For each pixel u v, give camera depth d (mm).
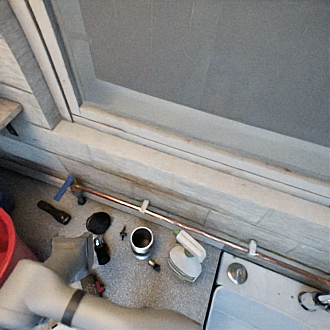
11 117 642
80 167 835
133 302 811
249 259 937
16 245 635
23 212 950
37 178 1015
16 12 502
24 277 367
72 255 549
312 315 861
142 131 652
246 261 934
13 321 347
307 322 850
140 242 909
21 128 764
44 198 983
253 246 781
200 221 835
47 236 907
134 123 653
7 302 353
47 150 821
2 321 345
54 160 863
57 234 898
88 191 858
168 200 798
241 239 828
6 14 495
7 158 1001
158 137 647
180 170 666
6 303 353
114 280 841
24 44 543
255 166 604
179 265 763
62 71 586
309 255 746
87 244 603
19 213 947
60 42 535
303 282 917
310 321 852
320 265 769
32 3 479
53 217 923
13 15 507
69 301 354
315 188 592
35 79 597
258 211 659
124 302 810
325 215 619
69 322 349
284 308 863
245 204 655
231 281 895
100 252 836
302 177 590
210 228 849
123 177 783
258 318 997
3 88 632
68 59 573
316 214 619
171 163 677
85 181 914
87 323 345
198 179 654
